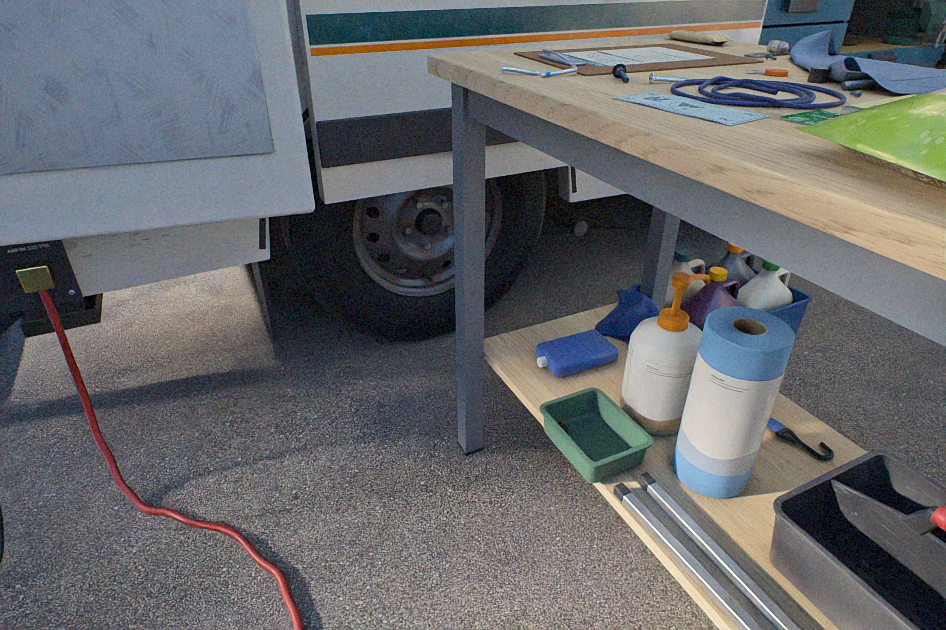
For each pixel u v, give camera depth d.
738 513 0.898
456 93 0.994
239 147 1.036
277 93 1.019
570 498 1.280
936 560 0.713
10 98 0.906
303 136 1.071
